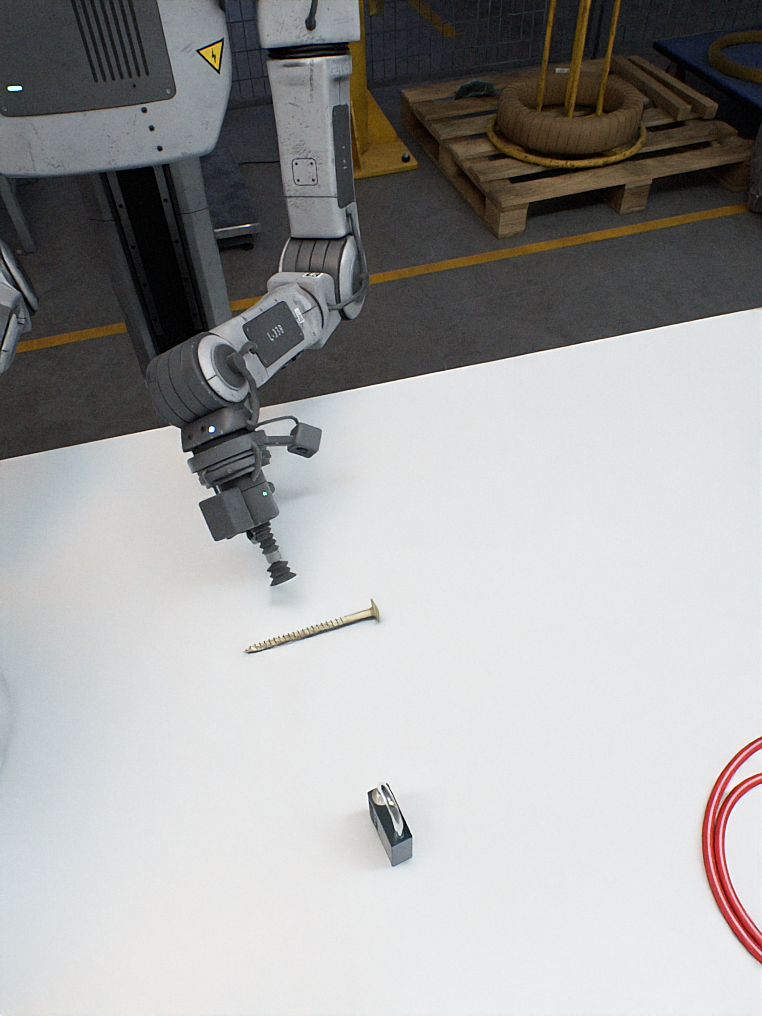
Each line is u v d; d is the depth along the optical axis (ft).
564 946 1.613
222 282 3.718
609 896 1.674
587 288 7.472
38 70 2.278
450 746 1.915
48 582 2.298
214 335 2.018
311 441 2.214
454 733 1.937
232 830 1.795
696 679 2.016
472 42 12.214
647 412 2.716
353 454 2.622
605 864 1.718
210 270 3.613
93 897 1.707
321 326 2.596
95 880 1.731
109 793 1.863
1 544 2.404
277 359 2.298
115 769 1.903
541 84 8.464
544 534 2.360
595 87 8.872
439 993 1.564
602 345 2.982
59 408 6.522
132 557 2.352
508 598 2.206
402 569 2.288
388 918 1.659
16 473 2.614
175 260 3.505
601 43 10.601
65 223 8.682
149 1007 1.564
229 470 1.977
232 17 13.458
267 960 1.613
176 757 1.919
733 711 1.952
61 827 1.812
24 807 1.847
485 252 7.976
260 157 9.661
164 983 1.591
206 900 1.695
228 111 10.674
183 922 1.667
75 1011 1.563
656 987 1.559
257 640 2.139
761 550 2.292
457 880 1.706
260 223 8.537
